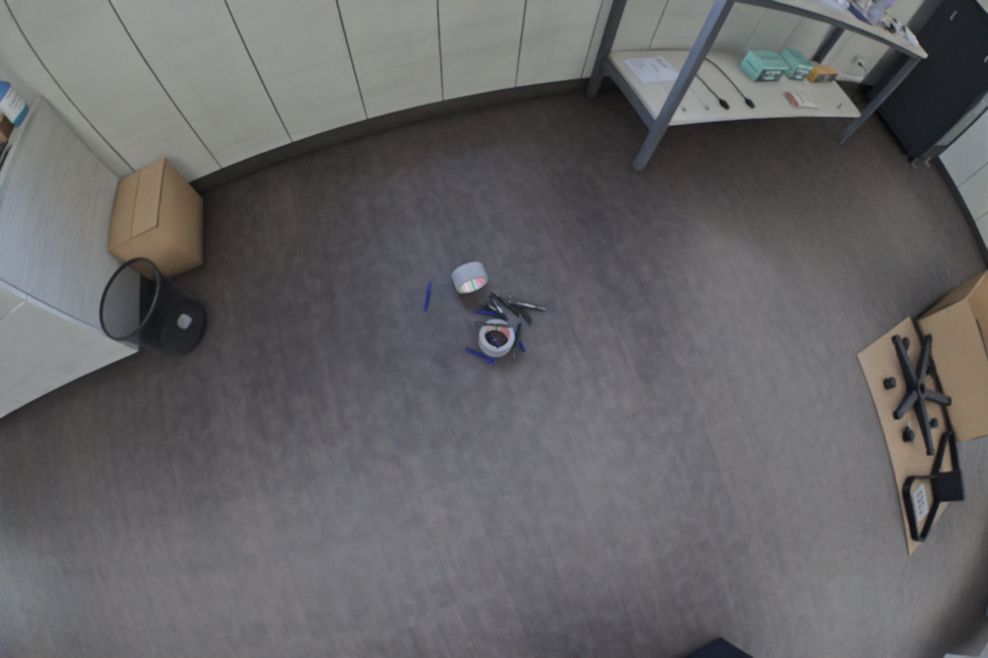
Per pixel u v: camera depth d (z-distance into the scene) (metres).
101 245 0.924
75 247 0.795
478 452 1.108
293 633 0.907
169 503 0.984
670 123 1.243
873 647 0.891
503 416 1.143
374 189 1.352
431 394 1.150
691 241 1.364
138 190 1.005
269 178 1.352
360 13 0.951
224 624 0.887
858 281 1.384
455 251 1.292
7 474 0.886
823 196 1.515
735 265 1.348
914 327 1.344
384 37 1.062
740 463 1.130
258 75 1.004
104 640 0.771
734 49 1.474
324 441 1.089
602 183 1.414
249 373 1.132
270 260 1.250
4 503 0.838
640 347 1.229
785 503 1.092
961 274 1.510
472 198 1.358
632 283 1.294
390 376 1.159
